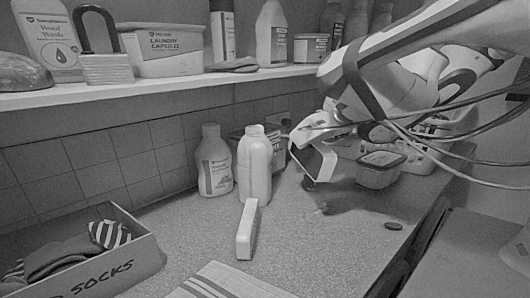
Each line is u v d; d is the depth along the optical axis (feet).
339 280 1.900
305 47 2.886
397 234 2.361
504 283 2.160
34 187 2.035
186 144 2.889
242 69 2.132
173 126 2.700
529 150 4.224
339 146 2.829
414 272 2.261
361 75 1.220
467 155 4.045
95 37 1.997
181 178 3.002
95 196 2.388
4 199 1.931
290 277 1.925
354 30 3.673
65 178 2.164
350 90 1.320
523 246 2.244
